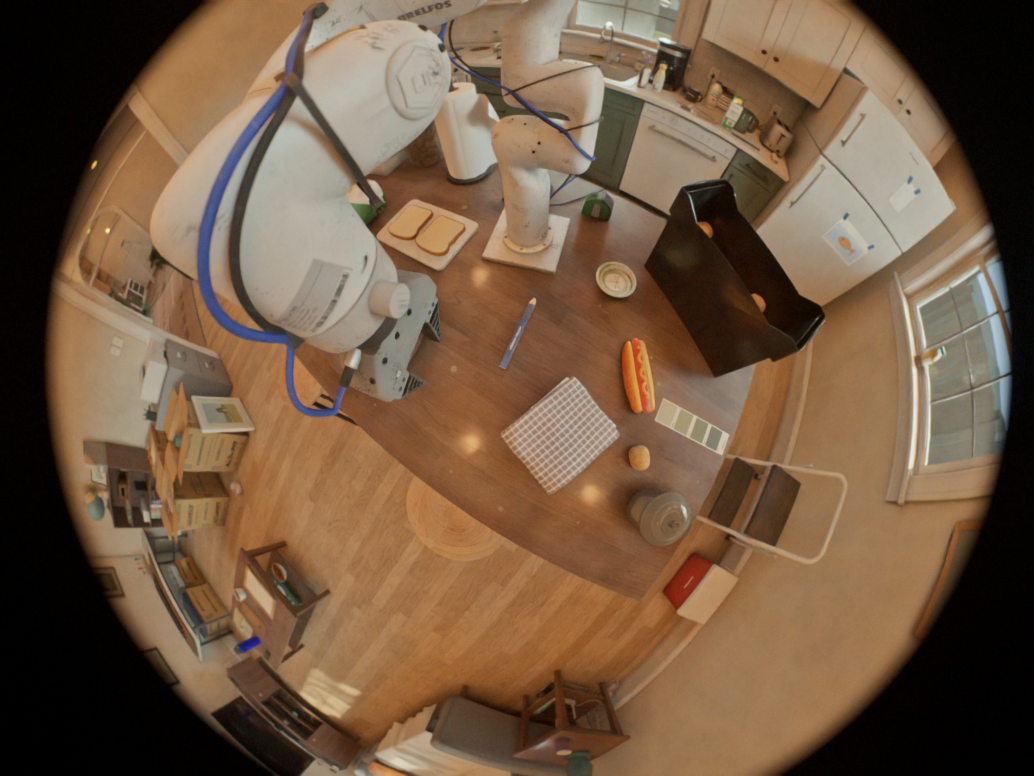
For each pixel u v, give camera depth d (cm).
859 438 64.8
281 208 5.9
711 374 55.4
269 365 154.6
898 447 37.0
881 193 34.1
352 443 140.3
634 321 59.0
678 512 37.3
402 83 6.4
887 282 60.5
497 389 55.6
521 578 120.0
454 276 62.8
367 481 134.5
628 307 59.9
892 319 56.0
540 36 19.3
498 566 122.2
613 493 49.6
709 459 50.4
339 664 89.3
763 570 81.8
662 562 44.7
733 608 80.2
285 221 6.3
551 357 57.1
